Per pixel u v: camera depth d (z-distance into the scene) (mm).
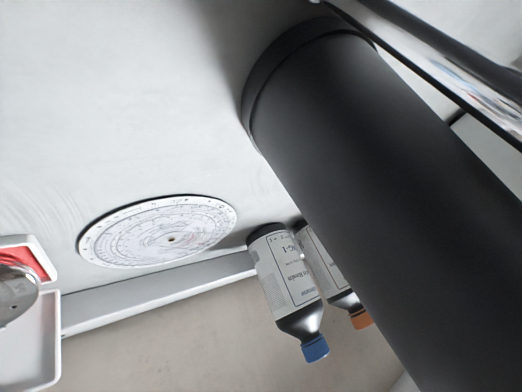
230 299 373
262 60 115
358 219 83
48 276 203
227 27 101
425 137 80
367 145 83
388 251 75
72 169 128
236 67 118
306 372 355
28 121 100
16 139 104
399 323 76
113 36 88
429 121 85
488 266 62
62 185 134
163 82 109
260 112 120
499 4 158
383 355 436
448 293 65
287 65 107
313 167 96
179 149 148
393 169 78
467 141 267
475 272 63
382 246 77
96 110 107
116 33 87
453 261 65
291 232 418
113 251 211
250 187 224
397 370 429
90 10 80
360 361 407
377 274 79
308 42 106
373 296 83
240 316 363
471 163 77
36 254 163
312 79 99
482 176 74
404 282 72
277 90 109
